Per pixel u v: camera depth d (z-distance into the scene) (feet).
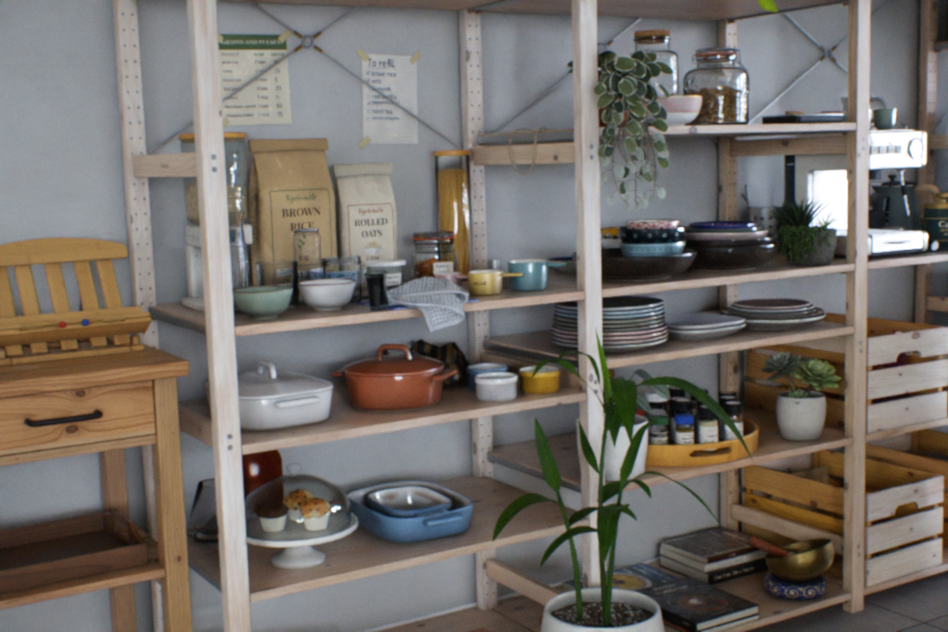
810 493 11.204
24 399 7.058
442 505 8.798
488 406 8.539
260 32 9.150
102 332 7.802
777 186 12.026
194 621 9.326
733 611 9.958
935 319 13.441
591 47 8.652
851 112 10.145
